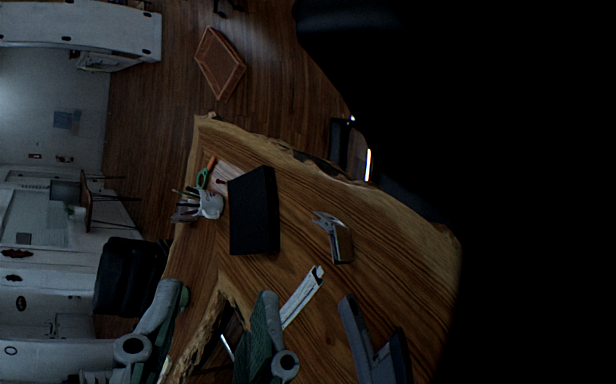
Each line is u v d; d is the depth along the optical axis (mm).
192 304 912
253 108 1350
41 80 5891
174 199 2752
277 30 844
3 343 3337
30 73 5811
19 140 6498
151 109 3378
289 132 1033
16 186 5227
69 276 2910
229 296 692
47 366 3538
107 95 6029
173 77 2596
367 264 199
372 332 150
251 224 565
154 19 2613
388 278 137
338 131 299
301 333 361
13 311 6512
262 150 551
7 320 6637
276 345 79
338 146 309
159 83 3023
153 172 3374
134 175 4165
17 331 6493
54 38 2804
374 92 102
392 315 108
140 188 3872
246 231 586
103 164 6542
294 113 952
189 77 2227
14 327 6605
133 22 2670
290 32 736
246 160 631
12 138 6474
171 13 2301
